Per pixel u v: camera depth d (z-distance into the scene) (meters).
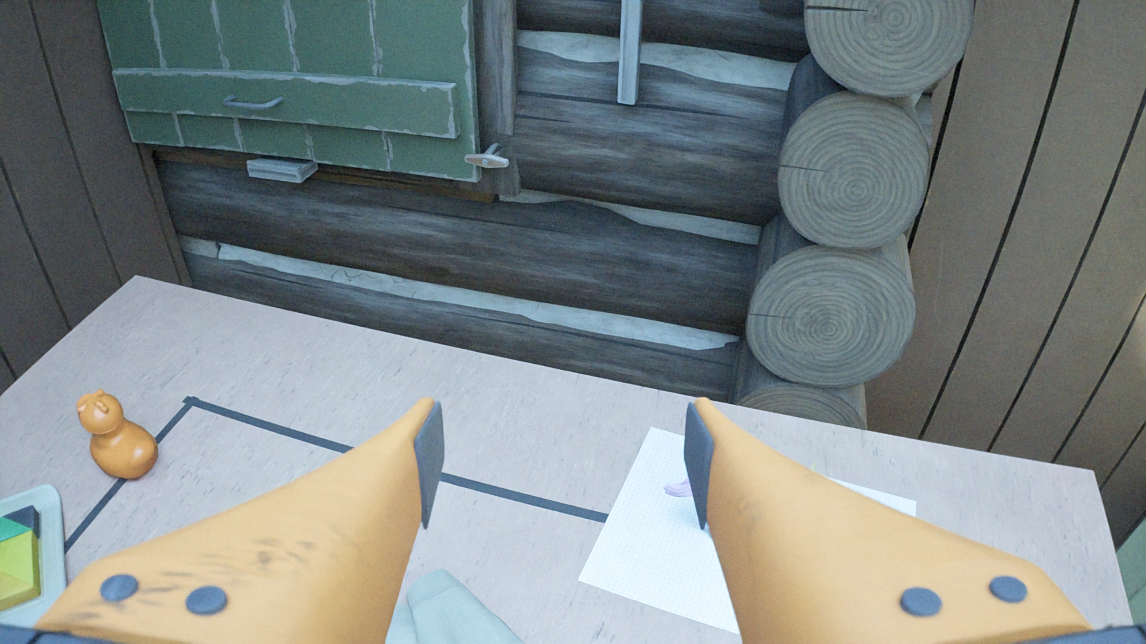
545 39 0.910
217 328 0.904
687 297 1.029
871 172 0.681
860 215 0.711
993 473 0.707
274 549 0.075
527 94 0.898
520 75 0.901
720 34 0.817
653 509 0.685
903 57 0.594
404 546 0.105
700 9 0.797
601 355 1.142
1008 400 1.073
